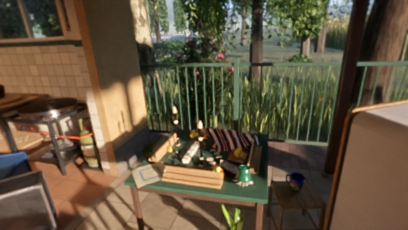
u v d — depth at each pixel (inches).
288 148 125.74
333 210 56.85
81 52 89.66
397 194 41.37
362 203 48.43
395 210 42.16
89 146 111.15
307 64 104.94
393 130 40.77
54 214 86.39
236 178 56.04
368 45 142.00
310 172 104.35
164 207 88.24
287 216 80.97
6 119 108.24
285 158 116.45
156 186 58.43
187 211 85.71
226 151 73.13
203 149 75.10
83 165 118.12
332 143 94.00
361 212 49.00
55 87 130.67
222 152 72.67
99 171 113.69
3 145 126.27
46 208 76.13
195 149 73.61
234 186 56.79
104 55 94.31
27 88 137.10
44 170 116.99
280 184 74.51
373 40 139.62
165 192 60.06
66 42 117.63
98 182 105.19
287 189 72.05
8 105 113.24
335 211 55.95
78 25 85.72
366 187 46.97
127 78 110.38
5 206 69.84
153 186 58.64
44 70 128.41
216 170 59.44
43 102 115.89
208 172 58.24
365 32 144.28
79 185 103.73
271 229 76.12
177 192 59.04
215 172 57.68
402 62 94.87
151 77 226.69
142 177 62.11
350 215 51.85
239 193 54.29
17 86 138.80
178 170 60.69
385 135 41.77
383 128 42.23
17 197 70.74
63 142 133.66
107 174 110.52
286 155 119.09
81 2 82.02
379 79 141.86
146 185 59.12
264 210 84.22
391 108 47.97
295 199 67.72
